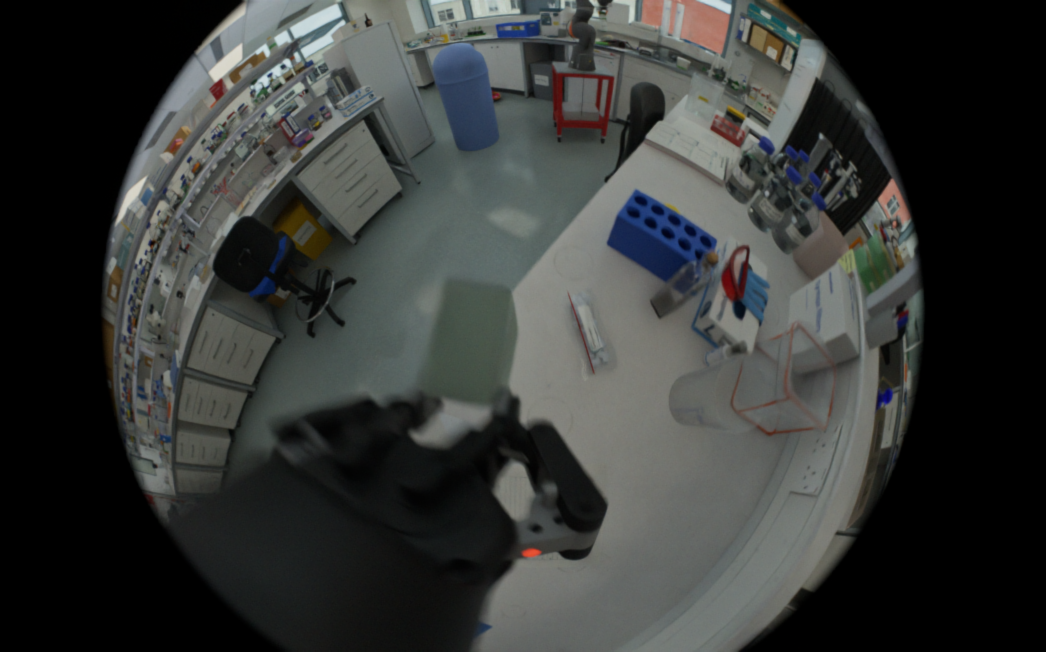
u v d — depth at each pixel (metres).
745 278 0.342
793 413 0.297
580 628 0.201
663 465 0.332
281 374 1.454
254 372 1.359
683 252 0.368
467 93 1.491
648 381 0.391
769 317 0.390
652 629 0.150
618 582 0.249
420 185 1.959
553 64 1.407
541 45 1.927
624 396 0.388
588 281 0.471
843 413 0.137
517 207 1.719
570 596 0.249
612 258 0.484
